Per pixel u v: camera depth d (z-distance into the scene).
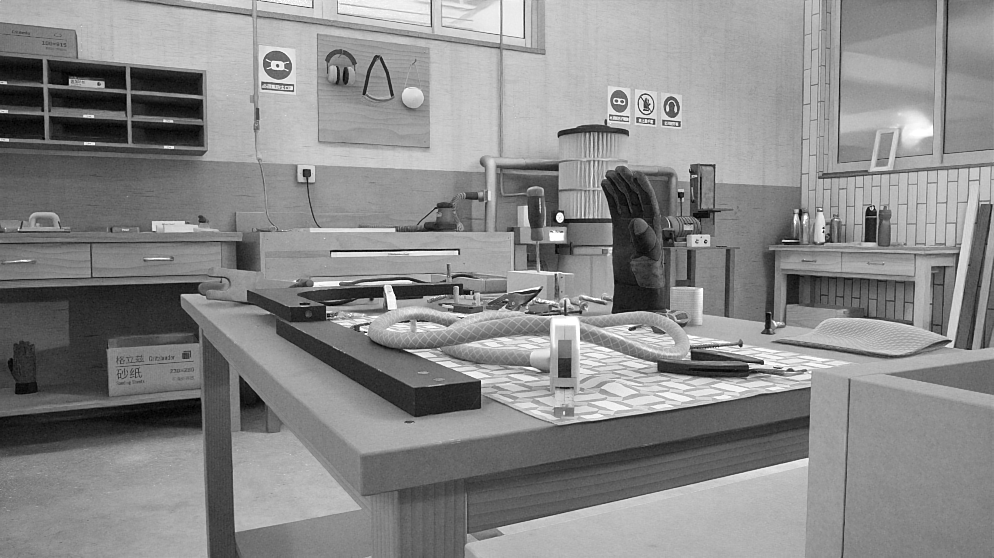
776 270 5.218
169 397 2.930
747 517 0.303
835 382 0.230
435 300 1.272
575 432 0.461
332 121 3.730
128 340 3.188
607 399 0.519
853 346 0.734
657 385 0.567
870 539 0.219
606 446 0.474
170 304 3.429
